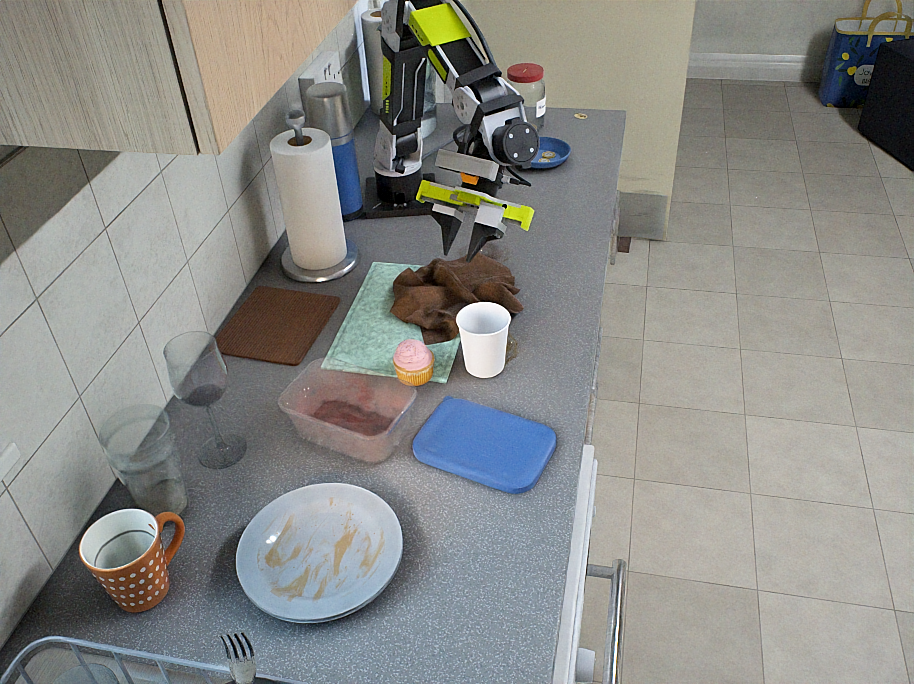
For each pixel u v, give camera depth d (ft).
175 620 3.236
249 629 3.189
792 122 12.806
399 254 5.121
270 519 3.489
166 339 4.124
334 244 4.915
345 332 4.537
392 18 4.540
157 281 3.996
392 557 3.306
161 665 2.690
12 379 3.100
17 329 3.101
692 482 7.483
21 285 3.100
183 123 2.269
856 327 9.009
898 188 11.162
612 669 3.737
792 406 8.147
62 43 2.196
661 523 7.155
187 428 4.048
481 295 4.682
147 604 3.247
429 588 3.287
